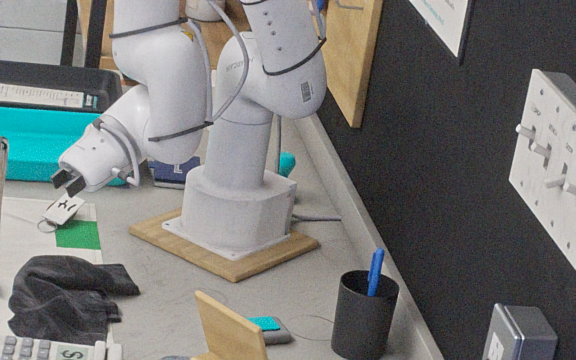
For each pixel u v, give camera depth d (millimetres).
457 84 1829
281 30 1863
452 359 1770
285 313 1954
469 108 1780
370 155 2181
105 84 2588
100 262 2004
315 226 2221
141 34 1868
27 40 3291
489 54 1726
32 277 1837
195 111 1898
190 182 2074
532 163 1476
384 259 2029
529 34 1609
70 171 1908
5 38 3281
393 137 2076
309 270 2082
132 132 1913
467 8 1794
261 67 1962
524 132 1473
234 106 2021
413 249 1950
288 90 1916
